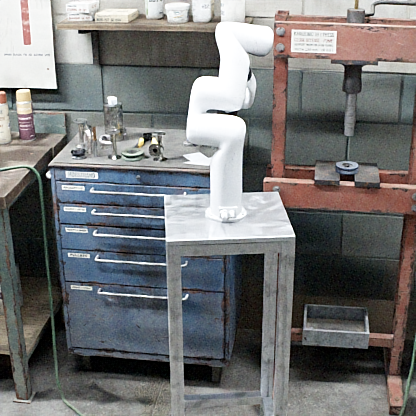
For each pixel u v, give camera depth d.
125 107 3.188
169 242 2.234
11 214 3.468
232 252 2.264
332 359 3.297
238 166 2.300
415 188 2.737
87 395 3.078
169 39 3.049
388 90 3.002
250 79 2.562
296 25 2.572
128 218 2.841
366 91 3.017
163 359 3.075
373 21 2.662
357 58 2.586
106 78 3.150
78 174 2.803
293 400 3.043
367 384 3.130
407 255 2.887
